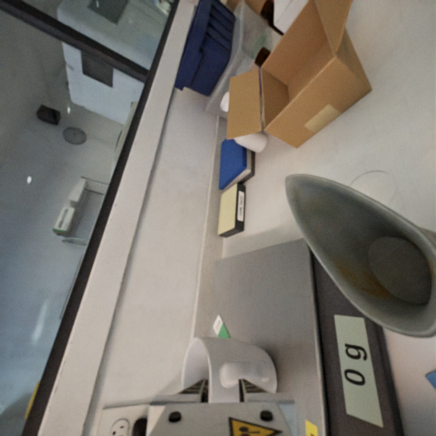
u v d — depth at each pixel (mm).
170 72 705
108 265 435
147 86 689
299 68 449
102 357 392
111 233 457
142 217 513
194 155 657
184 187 601
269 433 83
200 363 273
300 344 237
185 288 510
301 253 270
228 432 85
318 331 228
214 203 601
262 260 335
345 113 322
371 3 334
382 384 184
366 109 292
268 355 269
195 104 732
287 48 415
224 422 92
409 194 221
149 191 544
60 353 387
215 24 534
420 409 174
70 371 357
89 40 635
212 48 510
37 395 357
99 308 404
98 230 483
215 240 564
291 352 245
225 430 86
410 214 215
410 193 220
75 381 356
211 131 729
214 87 608
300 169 378
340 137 319
